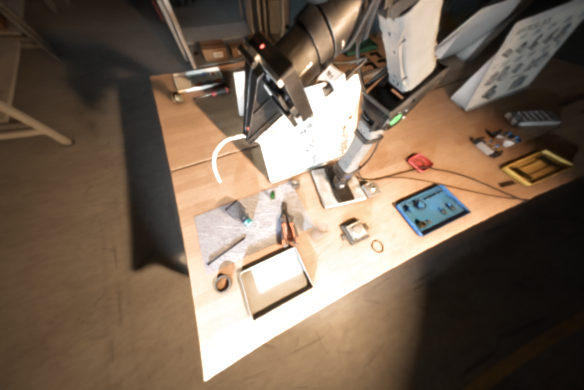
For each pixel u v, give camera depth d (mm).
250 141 268
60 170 1704
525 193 769
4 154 1754
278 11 2556
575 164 844
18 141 1826
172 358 1129
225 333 510
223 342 501
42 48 2292
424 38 247
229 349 495
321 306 548
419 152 858
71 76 2303
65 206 1550
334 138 742
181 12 3253
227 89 982
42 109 2030
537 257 1512
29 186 1621
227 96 995
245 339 505
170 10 1676
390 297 1319
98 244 1418
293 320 529
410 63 276
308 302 551
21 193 1590
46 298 1262
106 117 2036
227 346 498
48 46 2373
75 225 1480
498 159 850
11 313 1231
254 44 204
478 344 1231
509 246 1541
